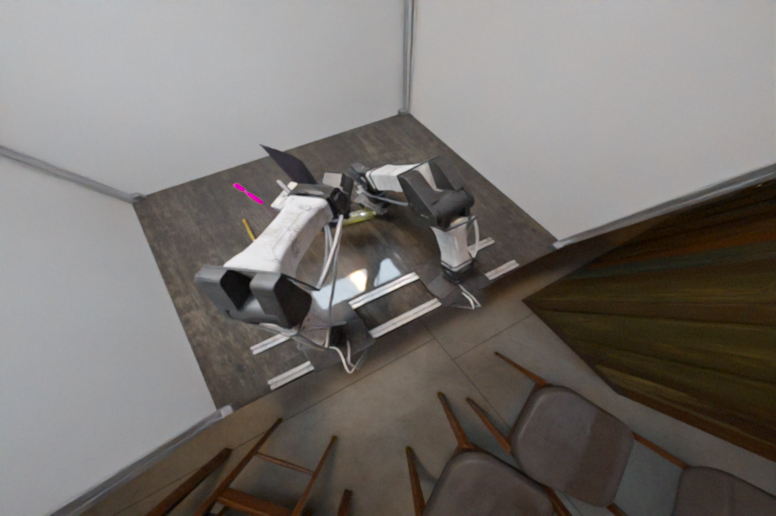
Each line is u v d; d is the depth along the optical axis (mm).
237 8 490
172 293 668
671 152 396
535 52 463
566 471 718
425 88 798
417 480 895
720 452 1103
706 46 303
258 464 1067
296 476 1052
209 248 724
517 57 496
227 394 571
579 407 783
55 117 521
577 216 632
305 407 1156
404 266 708
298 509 756
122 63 490
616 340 908
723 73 305
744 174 330
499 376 1219
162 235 740
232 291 235
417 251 728
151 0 433
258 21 523
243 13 501
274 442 1100
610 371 1070
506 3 450
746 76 293
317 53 634
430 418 1144
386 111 932
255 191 811
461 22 546
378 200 627
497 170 770
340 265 707
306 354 577
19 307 391
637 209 498
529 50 470
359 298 638
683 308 600
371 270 701
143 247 702
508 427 1134
